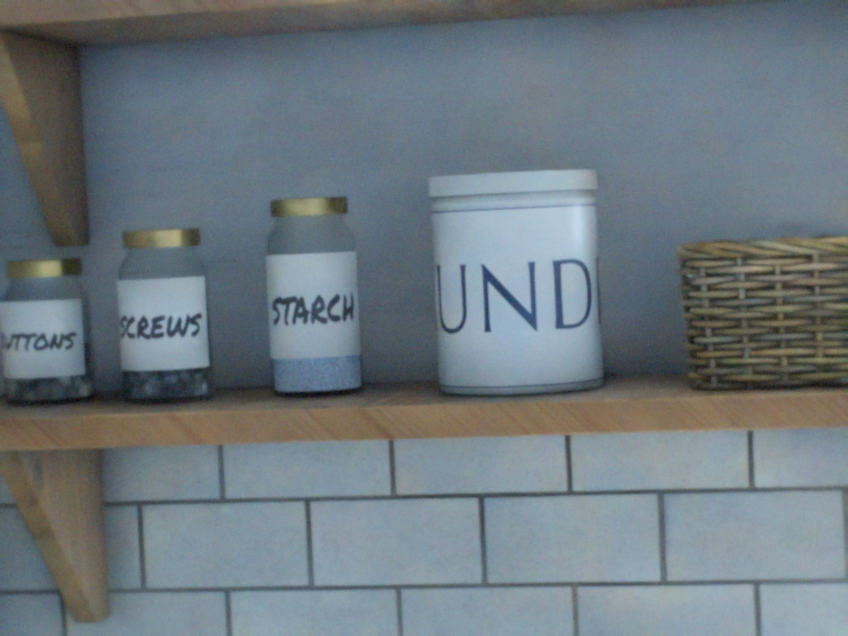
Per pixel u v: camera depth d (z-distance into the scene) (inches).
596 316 65.46
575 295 64.53
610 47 70.59
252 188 73.19
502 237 63.88
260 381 73.49
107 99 74.02
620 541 70.90
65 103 72.02
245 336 73.51
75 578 71.39
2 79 67.98
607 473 70.85
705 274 62.44
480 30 71.39
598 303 65.73
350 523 72.66
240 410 63.78
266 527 73.24
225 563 73.59
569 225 64.36
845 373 61.81
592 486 70.97
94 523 73.23
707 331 62.54
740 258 62.09
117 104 73.96
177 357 67.17
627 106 70.58
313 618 73.07
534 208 63.85
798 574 69.85
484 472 71.67
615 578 71.00
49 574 74.83
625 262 70.86
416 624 72.39
